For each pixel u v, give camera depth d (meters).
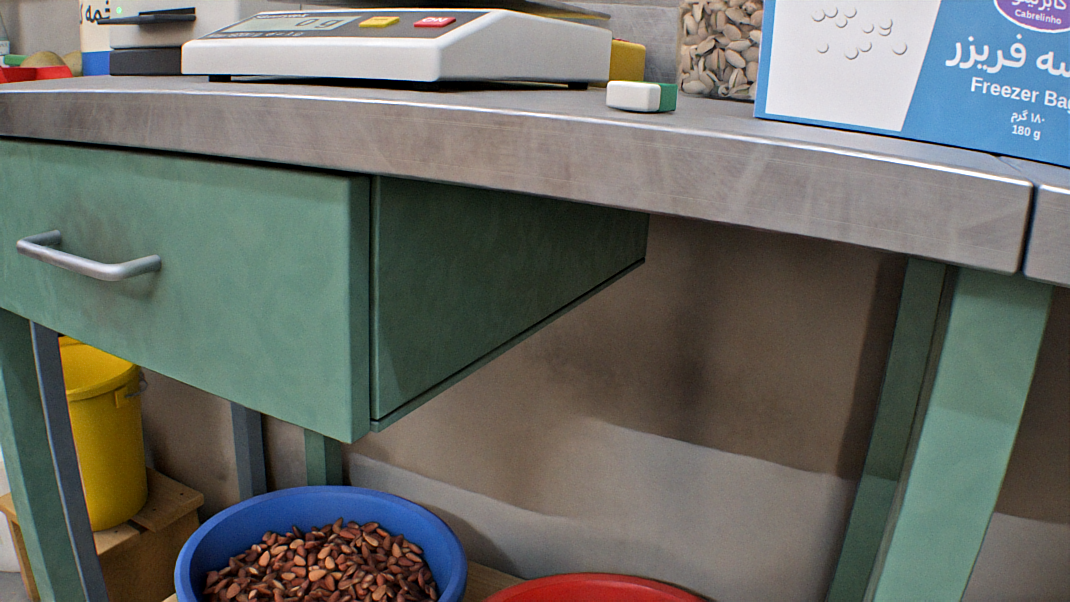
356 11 0.490
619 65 0.711
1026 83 0.325
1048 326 0.717
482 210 0.486
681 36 0.649
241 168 0.394
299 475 1.248
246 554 0.932
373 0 0.524
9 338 0.621
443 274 0.457
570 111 0.313
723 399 0.899
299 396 0.413
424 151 0.332
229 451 1.318
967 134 0.343
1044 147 0.329
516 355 1.007
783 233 0.278
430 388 0.472
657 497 0.967
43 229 0.498
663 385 0.928
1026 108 0.328
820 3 0.352
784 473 0.886
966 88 0.337
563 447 1.010
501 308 0.536
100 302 0.482
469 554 1.127
